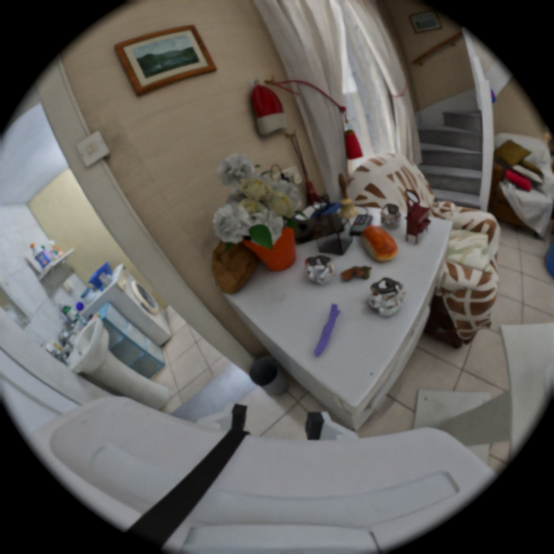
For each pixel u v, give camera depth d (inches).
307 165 35.90
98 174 15.92
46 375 16.99
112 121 14.89
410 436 2.59
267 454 2.39
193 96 19.70
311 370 12.18
